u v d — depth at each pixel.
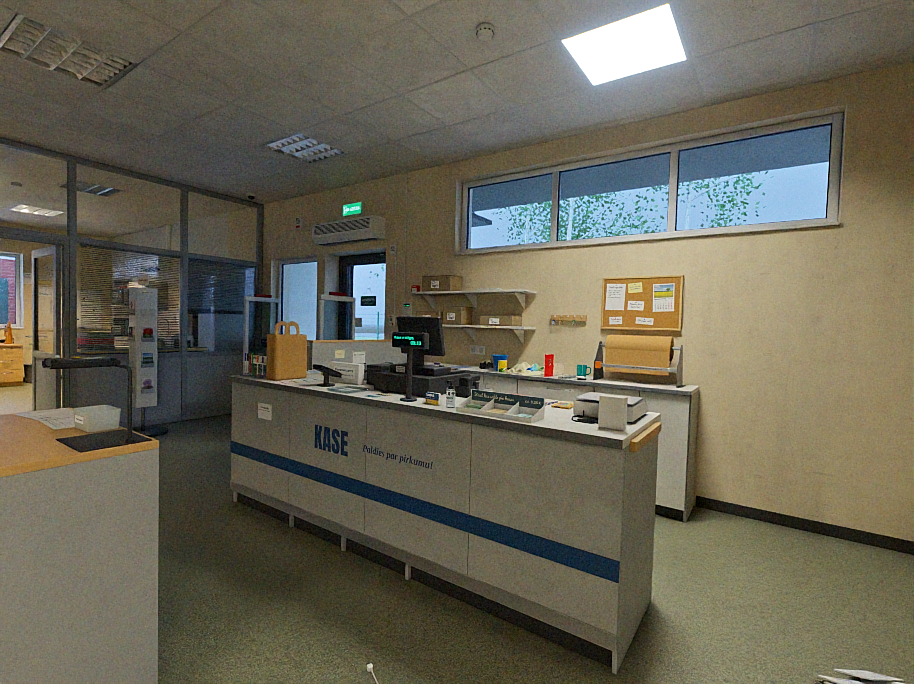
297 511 2.777
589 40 2.602
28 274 8.622
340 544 2.623
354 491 2.483
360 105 3.474
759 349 3.162
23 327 8.599
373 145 4.249
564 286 3.962
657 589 2.288
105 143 4.384
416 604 2.109
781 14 2.356
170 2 2.397
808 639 1.944
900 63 2.739
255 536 2.726
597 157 3.898
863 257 2.846
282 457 2.853
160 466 3.954
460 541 2.093
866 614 2.131
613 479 1.693
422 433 2.213
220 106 3.547
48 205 6.957
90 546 1.317
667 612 2.103
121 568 1.383
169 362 5.592
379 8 2.395
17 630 1.195
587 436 1.713
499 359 3.991
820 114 3.029
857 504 2.878
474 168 4.473
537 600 1.876
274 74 3.067
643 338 3.395
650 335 3.566
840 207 2.911
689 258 3.403
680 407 3.088
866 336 2.843
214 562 2.422
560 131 3.827
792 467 3.065
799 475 3.044
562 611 1.815
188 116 3.744
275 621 1.962
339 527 2.560
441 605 2.107
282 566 2.402
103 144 4.411
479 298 4.460
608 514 1.706
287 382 2.899
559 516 1.817
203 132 4.063
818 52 2.663
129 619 1.407
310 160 4.710
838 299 2.918
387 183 5.135
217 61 2.932
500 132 3.880
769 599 2.229
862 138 2.842
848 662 1.814
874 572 2.514
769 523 3.126
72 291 4.780
